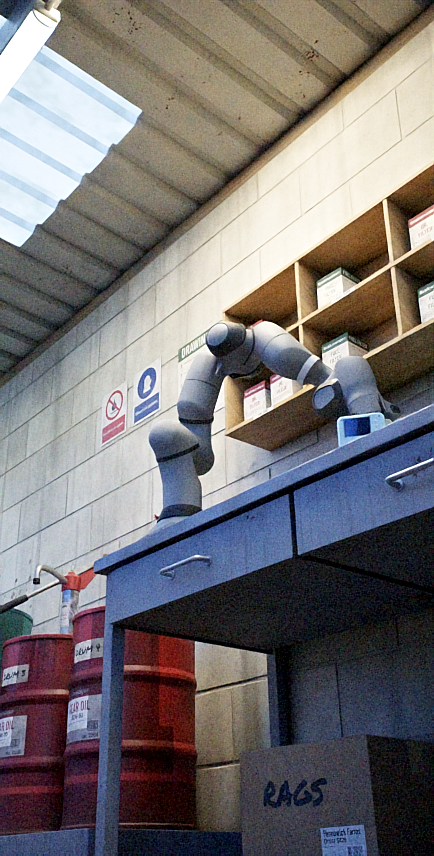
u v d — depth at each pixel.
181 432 2.428
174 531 2.106
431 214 2.438
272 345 2.401
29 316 4.565
